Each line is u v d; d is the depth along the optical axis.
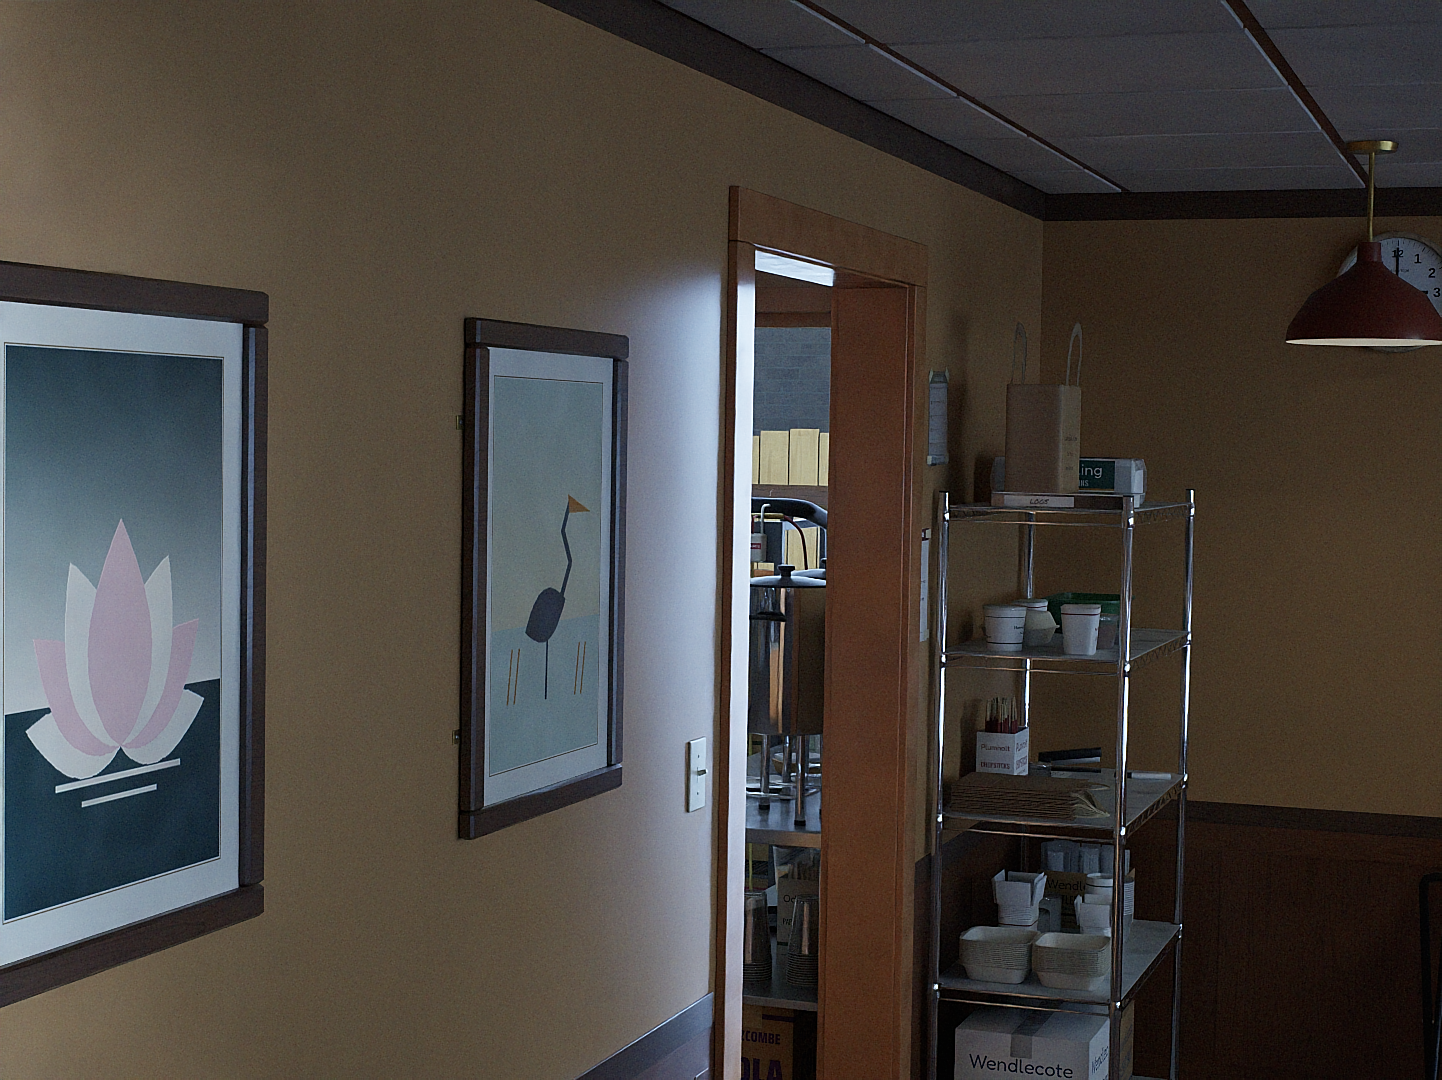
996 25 3.617
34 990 2.102
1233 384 5.948
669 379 3.601
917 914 5.107
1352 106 4.416
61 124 2.135
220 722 2.404
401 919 2.819
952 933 5.422
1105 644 5.228
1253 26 3.615
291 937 2.573
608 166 3.347
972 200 5.376
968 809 5.158
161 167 2.288
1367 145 4.899
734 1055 3.937
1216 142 4.978
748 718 5.225
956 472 5.316
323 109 2.581
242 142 2.426
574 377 3.232
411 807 2.834
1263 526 5.936
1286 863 5.949
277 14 2.483
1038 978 5.237
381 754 2.757
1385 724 5.853
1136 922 5.864
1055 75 4.102
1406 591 5.823
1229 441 5.957
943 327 5.164
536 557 3.132
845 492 4.936
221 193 2.392
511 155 3.041
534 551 3.125
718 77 3.748
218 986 2.435
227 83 2.395
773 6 3.493
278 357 2.508
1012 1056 5.134
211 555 2.378
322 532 2.609
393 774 2.787
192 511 2.342
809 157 4.223
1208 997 6.030
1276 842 5.953
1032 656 5.058
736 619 3.876
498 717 3.036
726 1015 3.892
